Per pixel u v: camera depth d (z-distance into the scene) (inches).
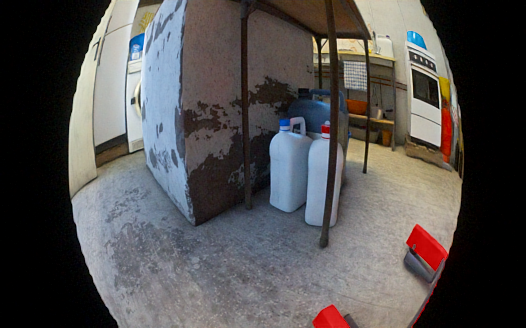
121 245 17.73
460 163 22.17
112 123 51.28
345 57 63.10
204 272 18.09
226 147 28.32
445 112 33.37
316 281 16.91
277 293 16.05
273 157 28.86
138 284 13.32
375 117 61.18
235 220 27.54
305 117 32.69
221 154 27.74
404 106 63.06
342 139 32.13
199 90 23.12
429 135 42.47
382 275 14.85
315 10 26.46
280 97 36.87
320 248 21.45
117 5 29.05
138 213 26.32
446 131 34.19
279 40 34.06
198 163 24.80
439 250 8.48
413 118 47.78
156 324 9.74
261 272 18.70
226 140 28.11
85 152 29.95
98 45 23.95
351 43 75.28
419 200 25.70
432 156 41.35
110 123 50.27
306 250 21.44
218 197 28.40
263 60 31.56
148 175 42.04
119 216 23.87
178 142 23.45
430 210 21.14
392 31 56.33
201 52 22.14
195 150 24.18
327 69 88.28
